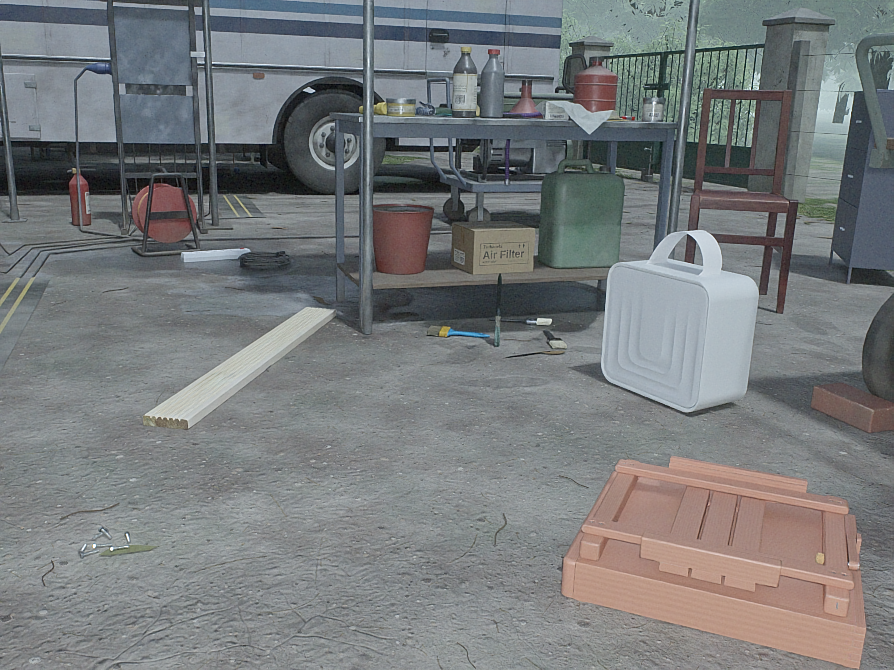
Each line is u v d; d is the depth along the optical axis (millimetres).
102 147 6584
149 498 1749
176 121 5113
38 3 6146
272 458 1959
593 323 3250
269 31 6678
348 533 1631
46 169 8798
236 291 3604
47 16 6182
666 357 2347
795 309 3572
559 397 2420
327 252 4569
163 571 1484
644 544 1364
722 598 1329
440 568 1519
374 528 1653
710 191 3749
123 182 4987
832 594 1280
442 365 2681
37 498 1736
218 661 1253
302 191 7446
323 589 1444
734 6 15948
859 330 3260
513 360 2755
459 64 2985
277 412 2246
